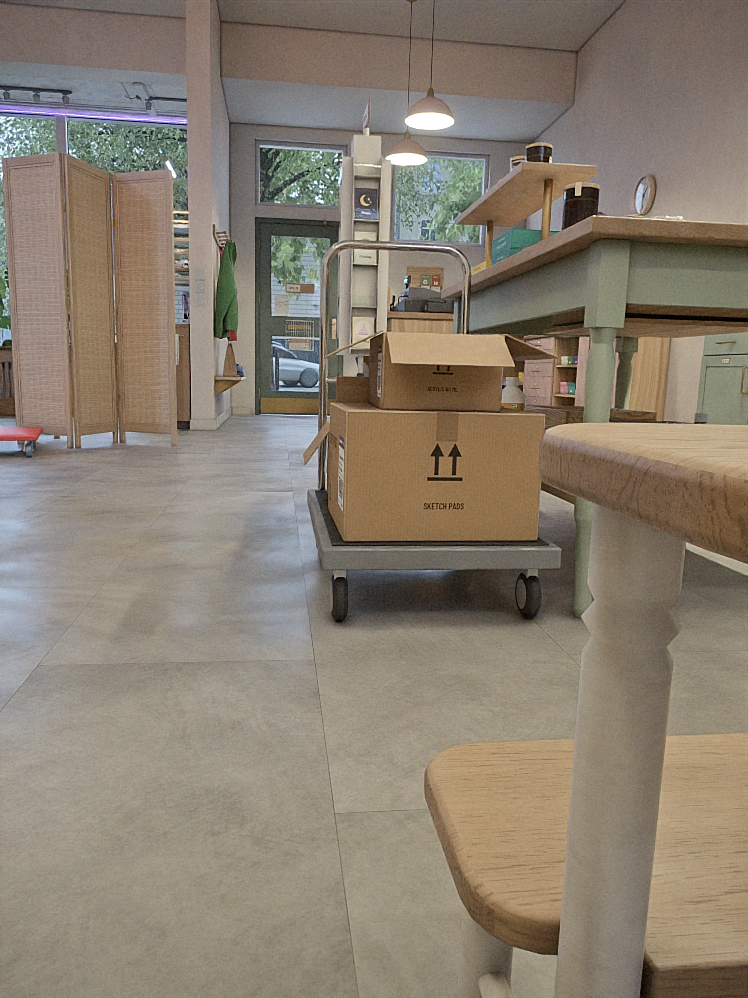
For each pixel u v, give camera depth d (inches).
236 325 241.47
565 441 10.13
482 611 62.97
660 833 16.94
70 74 263.70
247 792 35.00
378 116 298.06
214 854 30.46
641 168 226.73
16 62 254.51
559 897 14.76
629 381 105.91
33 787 34.93
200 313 235.88
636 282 57.77
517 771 19.45
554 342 255.59
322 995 23.71
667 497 7.39
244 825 32.45
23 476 131.81
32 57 254.19
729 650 55.36
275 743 39.68
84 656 50.85
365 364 254.74
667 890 15.05
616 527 11.54
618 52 242.53
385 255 142.27
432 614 61.82
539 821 17.28
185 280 253.25
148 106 283.08
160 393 189.37
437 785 18.70
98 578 69.66
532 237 80.09
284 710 43.57
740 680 49.81
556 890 14.96
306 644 54.23
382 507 57.53
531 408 98.34
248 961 24.99
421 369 56.98
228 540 86.64
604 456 8.86
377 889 28.65
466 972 20.17
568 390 249.64
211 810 33.49
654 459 7.77
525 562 58.17
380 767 37.55
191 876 29.10
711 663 52.69
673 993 13.13
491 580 72.66
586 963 12.75
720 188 186.17
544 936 14.18
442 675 49.29
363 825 32.69
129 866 29.58
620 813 12.13
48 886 28.32
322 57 265.34
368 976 24.50
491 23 255.64
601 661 11.99
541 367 267.15
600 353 57.93
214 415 245.77
